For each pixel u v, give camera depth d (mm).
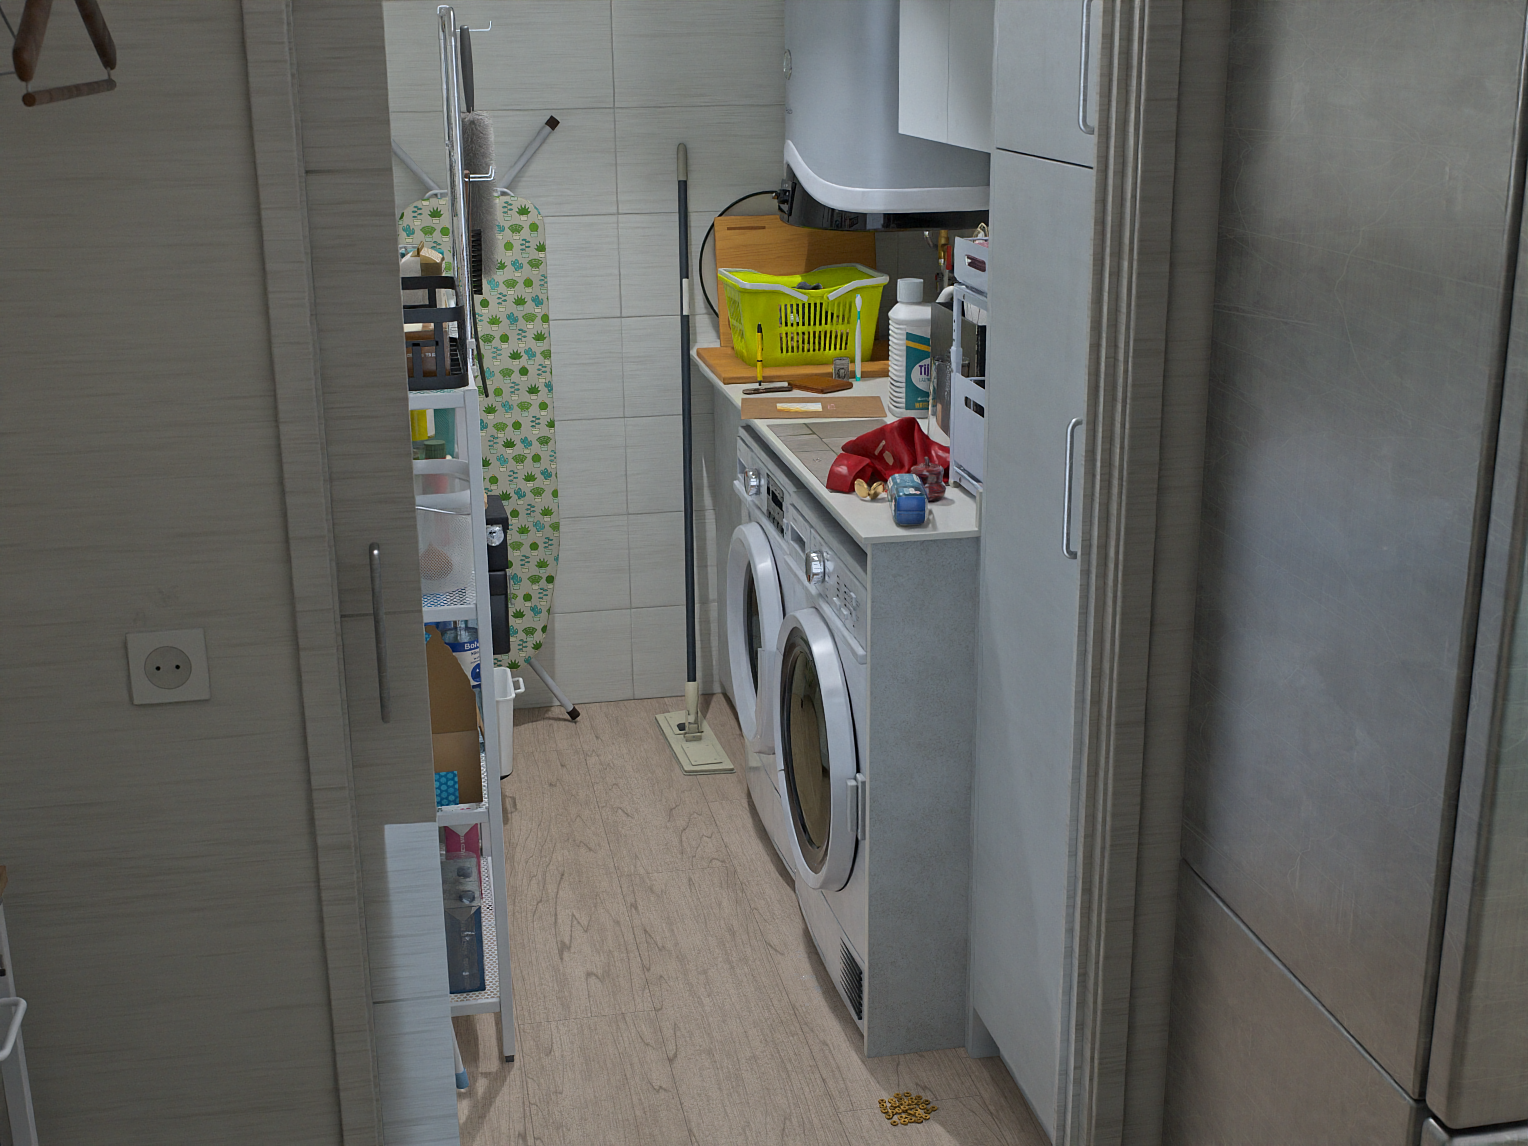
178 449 2000
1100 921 2400
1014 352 2693
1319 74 1862
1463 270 1634
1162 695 2321
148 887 2136
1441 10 1639
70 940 2136
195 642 2055
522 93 4356
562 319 4529
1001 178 2697
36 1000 2149
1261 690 2088
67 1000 2156
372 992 2274
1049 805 2675
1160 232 2131
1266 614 2063
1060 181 2459
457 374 2923
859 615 3000
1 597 2008
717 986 3412
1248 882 2155
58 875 2111
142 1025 2183
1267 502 2042
